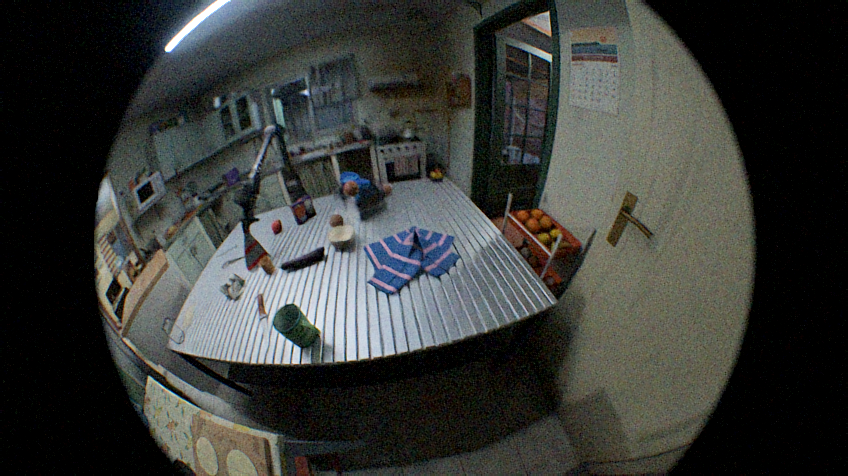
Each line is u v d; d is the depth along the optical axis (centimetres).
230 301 54.4
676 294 20.6
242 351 39.1
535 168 197.6
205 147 131.0
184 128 78.7
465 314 53.5
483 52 109.1
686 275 17.6
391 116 227.6
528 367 95.7
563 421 61.7
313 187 211.0
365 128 212.4
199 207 126.7
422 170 226.6
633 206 33.4
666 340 21.6
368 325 51.7
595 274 51.8
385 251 74.5
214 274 66.7
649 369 25.1
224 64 69.7
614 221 41.4
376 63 174.5
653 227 27.9
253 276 65.6
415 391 91.7
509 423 71.5
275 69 133.4
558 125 74.2
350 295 58.8
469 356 86.1
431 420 78.1
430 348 46.4
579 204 77.4
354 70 173.8
